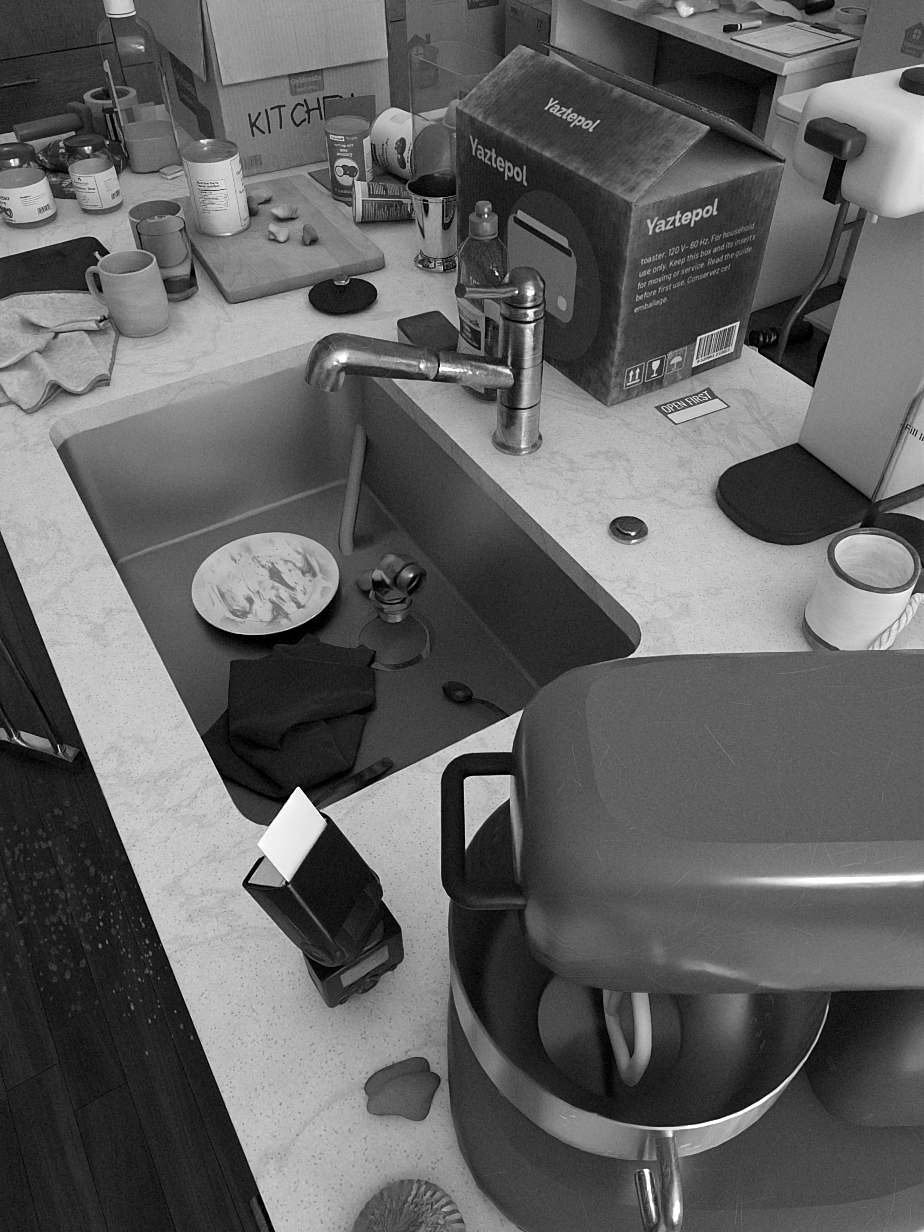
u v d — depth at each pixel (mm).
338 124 1548
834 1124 565
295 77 1615
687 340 1162
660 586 941
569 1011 602
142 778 784
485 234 1038
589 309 1114
